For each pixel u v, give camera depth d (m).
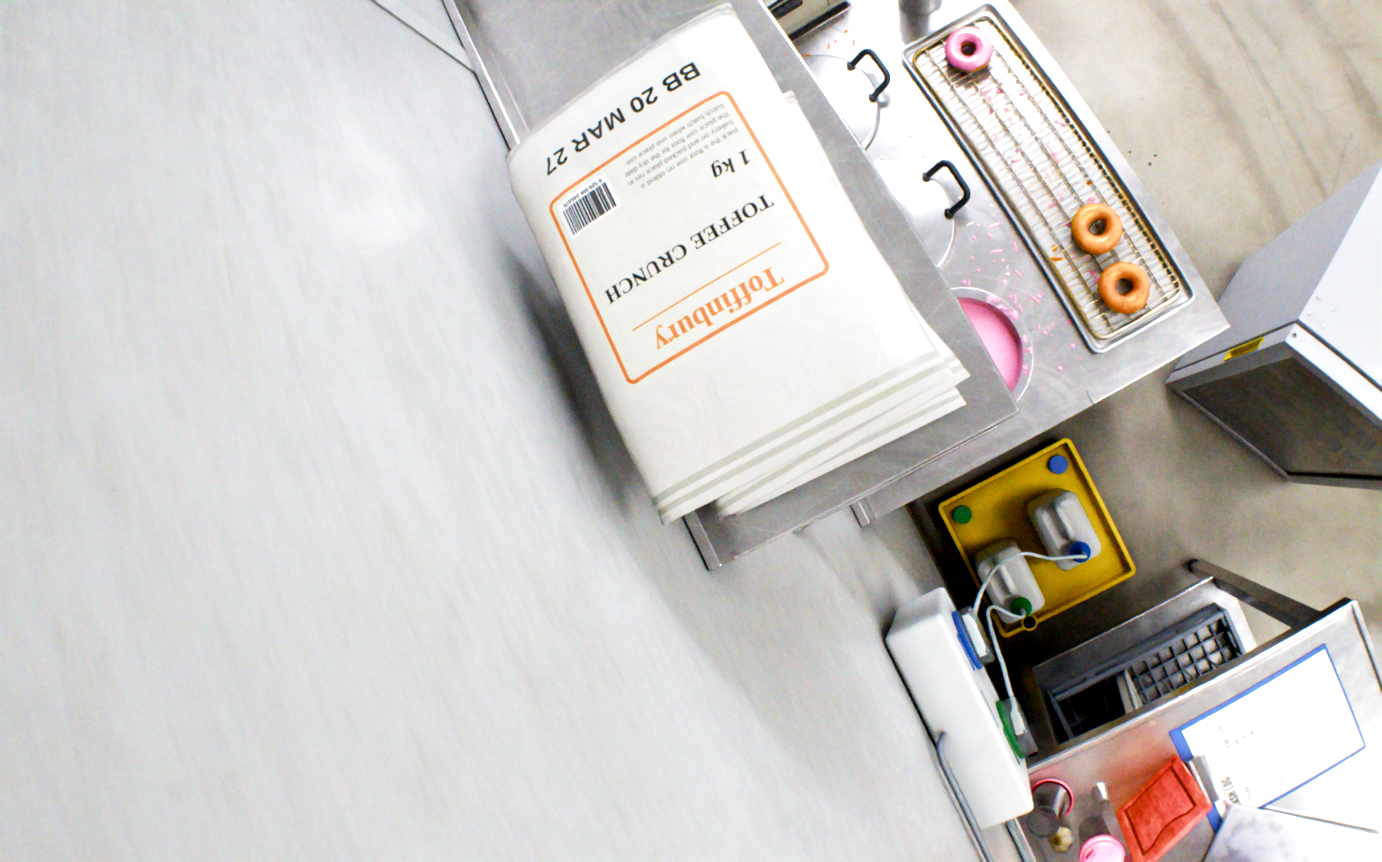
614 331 0.398
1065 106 1.174
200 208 0.246
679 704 0.393
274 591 0.206
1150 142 1.898
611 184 0.399
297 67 0.352
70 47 0.207
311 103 0.351
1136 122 1.912
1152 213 1.127
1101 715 1.486
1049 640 1.977
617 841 0.286
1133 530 1.907
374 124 0.404
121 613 0.157
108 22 0.230
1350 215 1.063
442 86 0.531
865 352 0.358
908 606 1.059
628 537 0.443
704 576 0.516
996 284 1.199
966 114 1.237
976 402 0.498
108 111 0.217
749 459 0.387
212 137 0.268
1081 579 1.922
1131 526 1.909
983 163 1.227
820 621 0.715
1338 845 0.952
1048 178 1.188
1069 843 1.105
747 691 0.480
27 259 0.168
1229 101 1.811
